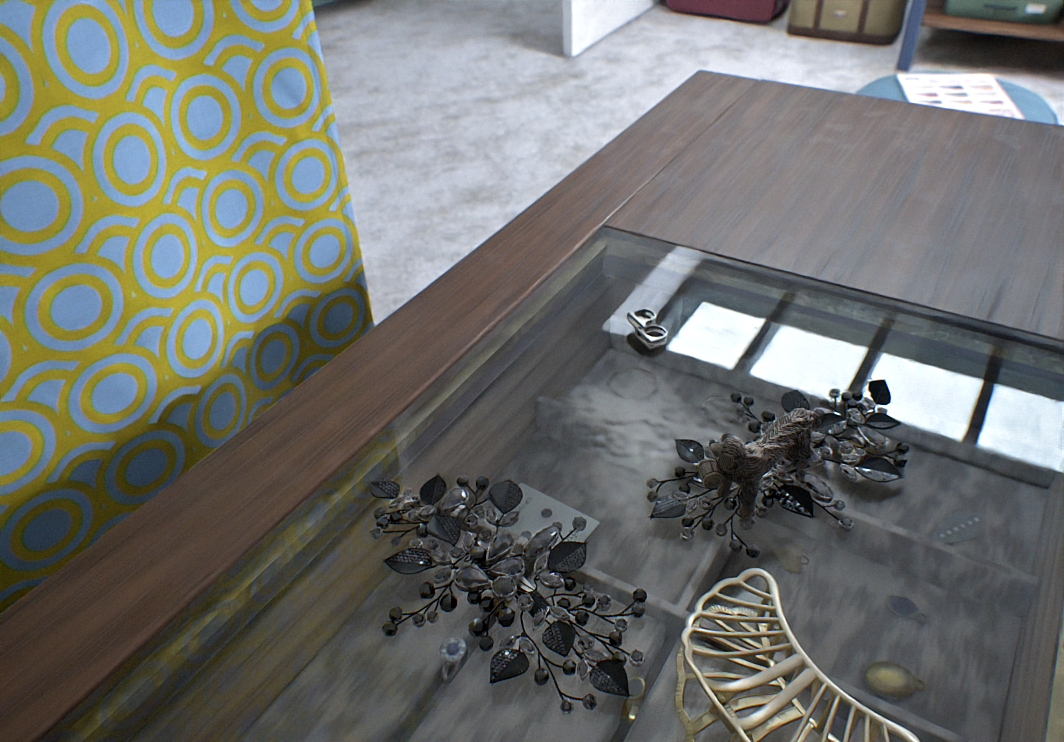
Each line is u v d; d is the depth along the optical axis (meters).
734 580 0.328
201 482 0.404
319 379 0.462
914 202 0.605
